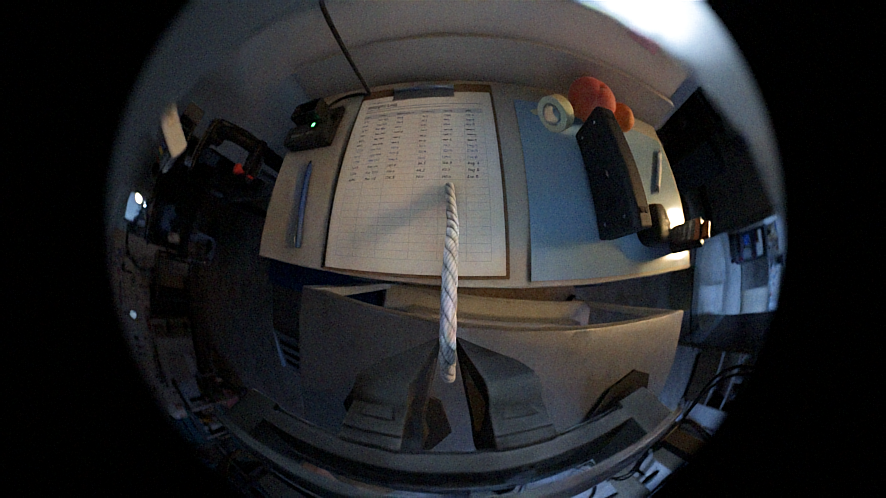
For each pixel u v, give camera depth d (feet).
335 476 1.687
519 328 0.997
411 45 0.720
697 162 1.323
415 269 0.683
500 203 0.726
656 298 2.772
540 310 2.454
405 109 0.886
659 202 0.679
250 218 4.031
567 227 0.691
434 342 0.350
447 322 0.360
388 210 0.747
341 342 0.959
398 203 0.752
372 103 0.922
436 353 0.350
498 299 2.602
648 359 0.718
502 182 0.753
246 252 3.761
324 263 0.712
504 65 0.806
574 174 0.748
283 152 1.689
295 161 0.883
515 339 0.919
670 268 0.587
